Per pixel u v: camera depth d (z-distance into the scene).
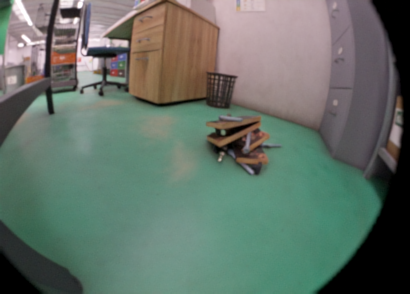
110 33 1.385
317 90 0.658
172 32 0.782
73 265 0.069
